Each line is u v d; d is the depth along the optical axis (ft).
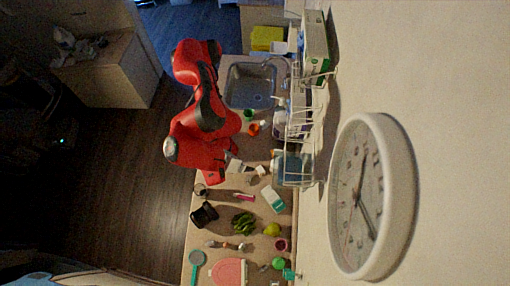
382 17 1.065
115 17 5.699
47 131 7.473
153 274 5.912
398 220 0.753
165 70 9.121
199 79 2.198
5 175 7.104
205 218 3.636
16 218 6.394
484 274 0.423
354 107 1.546
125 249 6.184
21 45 6.610
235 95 5.570
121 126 8.017
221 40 9.817
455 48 0.552
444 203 0.588
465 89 0.521
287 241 3.760
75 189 6.939
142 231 6.458
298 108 3.146
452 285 0.492
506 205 0.394
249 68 5.492
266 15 7.535
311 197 2.782
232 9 10.872
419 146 0.773
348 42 1.685
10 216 6.425
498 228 0.404
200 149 2.075
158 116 8.172
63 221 6.412
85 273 4.463
